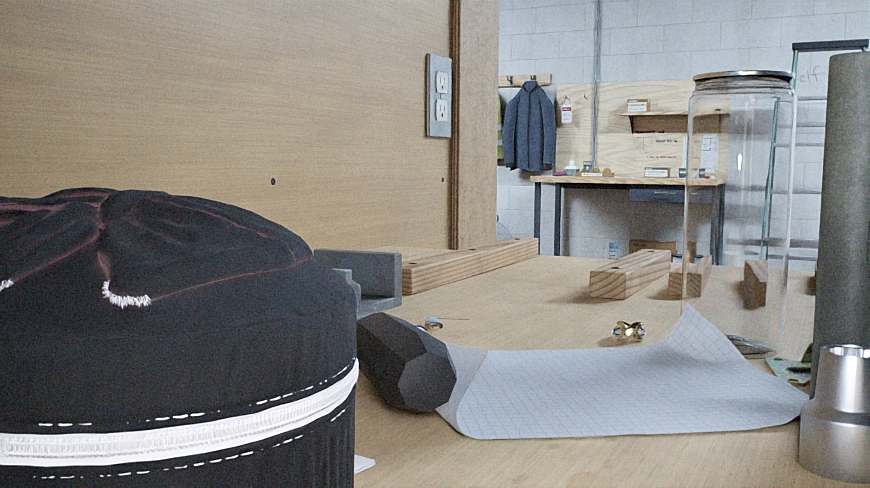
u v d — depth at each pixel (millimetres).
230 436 179
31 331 165
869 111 303
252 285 191
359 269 618
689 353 459
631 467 293
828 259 317
